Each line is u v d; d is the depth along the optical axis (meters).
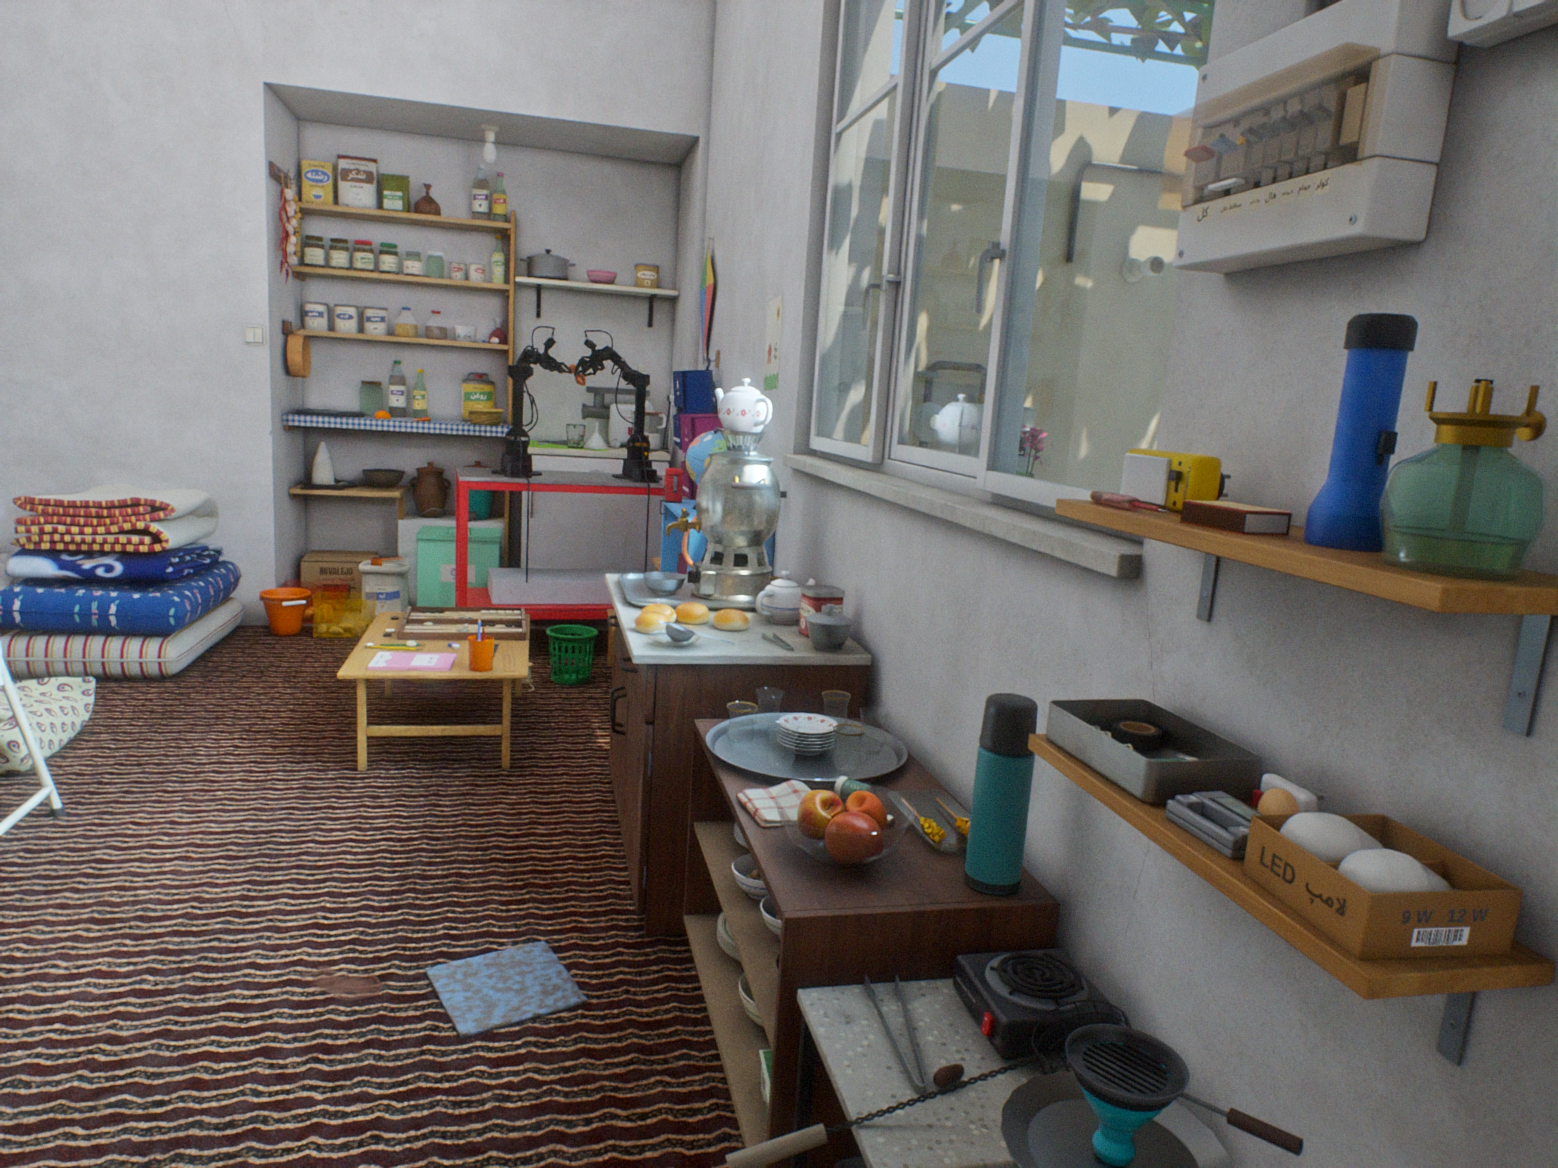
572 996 1.951
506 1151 1.558
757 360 3.481
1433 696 0.845
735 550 2.622
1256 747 1.050
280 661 4.045
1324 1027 0.953
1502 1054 0.779
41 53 3.996
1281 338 1.027
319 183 4.769
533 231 5.118
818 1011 1.242
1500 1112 0.779
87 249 4.157
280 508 4.624
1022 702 1.368
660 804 2.146
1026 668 1.541
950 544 1.833
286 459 4.715
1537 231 0.766
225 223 4.247
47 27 3.984
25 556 3.607
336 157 4.864
